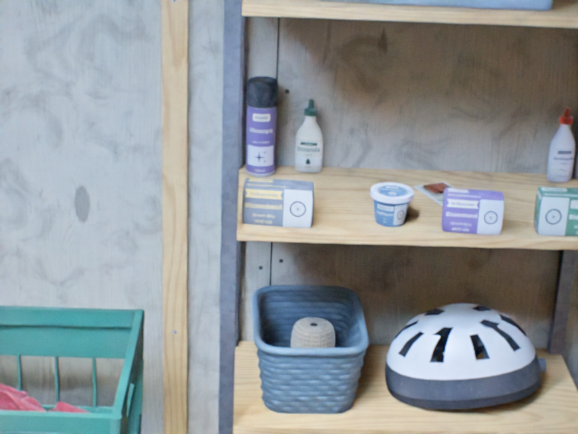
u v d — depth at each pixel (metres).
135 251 2.159
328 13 1.703
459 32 2.012
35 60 2.021
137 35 2.007
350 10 1.702
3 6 1.985
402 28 2.008
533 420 2.011
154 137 2.076
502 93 2.054
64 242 2.150
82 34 2.005
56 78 2.034
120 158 2.090
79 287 2.185
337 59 2.027
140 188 2.112
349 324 2.137
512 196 2.001
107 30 2.003
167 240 2.134
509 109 2.065
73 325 2.059
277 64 2.042
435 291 2.197
